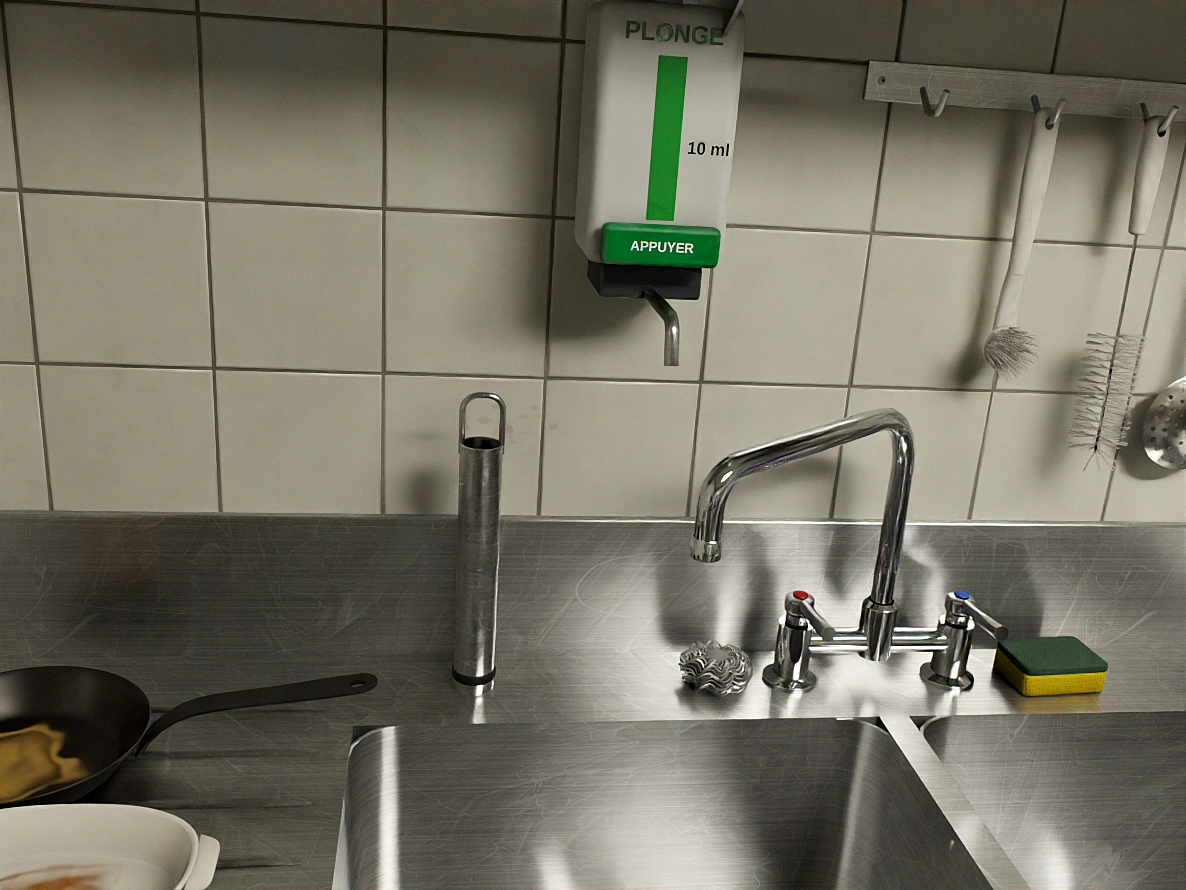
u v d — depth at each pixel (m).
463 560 1.035
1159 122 1.036
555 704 1.073
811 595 1.121
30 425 1.029
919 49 1.027
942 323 1.118
